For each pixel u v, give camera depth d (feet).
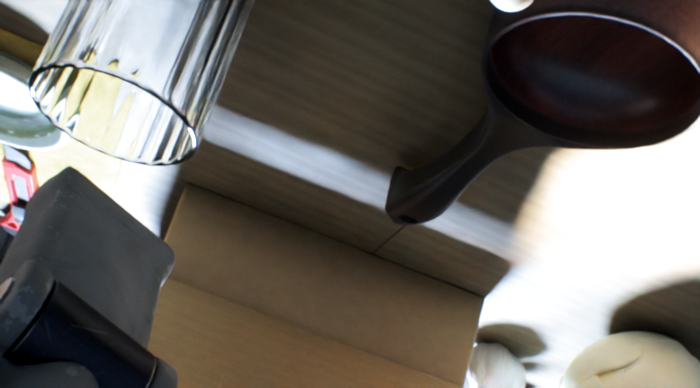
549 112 1.370
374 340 2.088
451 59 1.464
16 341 0.412
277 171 1.942
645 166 1.563
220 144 1.909
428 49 1.458
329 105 1.674
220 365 1.849
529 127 1.357
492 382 2.331
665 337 2.044
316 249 2.125
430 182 1.567
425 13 1.386
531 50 1.334
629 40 1.281
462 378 2.111
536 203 1.768
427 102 1.583
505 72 1.333
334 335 2.067
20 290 0.409
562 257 1.924
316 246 2.128
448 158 1.545
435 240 2.015
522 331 2.315
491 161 1.485
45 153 2.177
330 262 2.123
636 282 1.930
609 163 1.586
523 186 1.728
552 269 1.983
